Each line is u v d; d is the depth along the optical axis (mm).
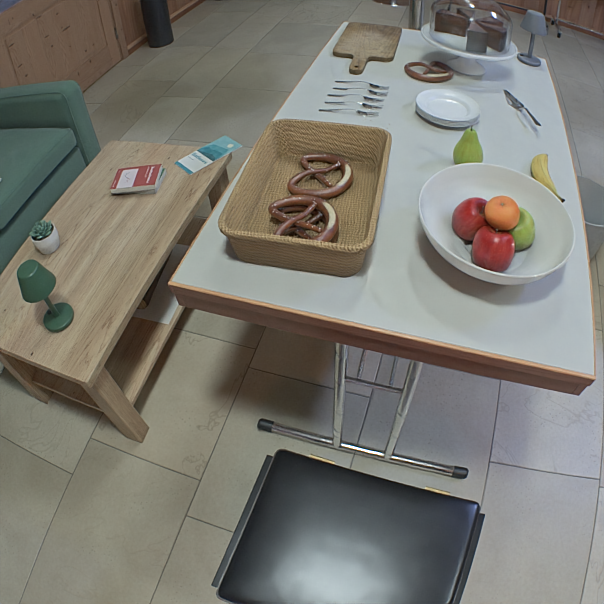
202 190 1472
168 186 1497
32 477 1385
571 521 1200
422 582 773
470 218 824
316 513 873
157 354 1497
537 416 1428
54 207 1490
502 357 741
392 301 819
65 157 1940
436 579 775
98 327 1182
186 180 1509
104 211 1450
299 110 1198
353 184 997
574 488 1264
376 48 1391
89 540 1263
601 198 1653
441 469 1328
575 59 3085
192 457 1427
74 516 1309
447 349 766
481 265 805
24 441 1465
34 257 1354
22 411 1536
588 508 1214
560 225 814
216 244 922
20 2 2046
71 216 1452
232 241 842
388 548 820
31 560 1205
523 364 732
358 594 770
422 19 1883
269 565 816
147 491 1363
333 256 808
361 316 805
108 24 2918
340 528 851
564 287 816
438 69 1330
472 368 790
